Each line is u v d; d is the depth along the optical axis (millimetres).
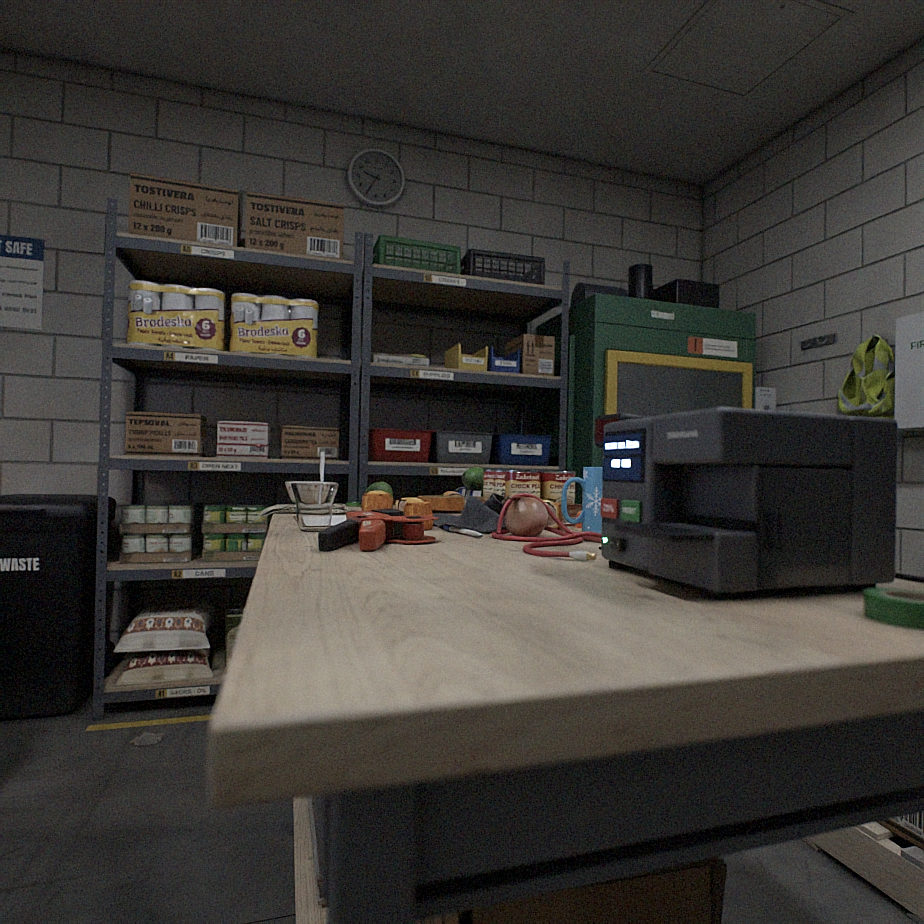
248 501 2817
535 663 332
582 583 577
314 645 356
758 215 3318
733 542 506
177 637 2384
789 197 3112
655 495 599
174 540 2419
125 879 1396
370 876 311
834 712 345
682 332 2879
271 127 2990
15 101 2657
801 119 3047
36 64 2681
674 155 3430
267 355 2455
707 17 2376
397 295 3010
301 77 2813
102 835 1560
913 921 1314
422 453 2699
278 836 1579
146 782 1829
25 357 2670
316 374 2869
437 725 273
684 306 2881
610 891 584
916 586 597
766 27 2420
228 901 1336
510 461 2826
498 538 933
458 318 3286
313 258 2511
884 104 2612
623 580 598
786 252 3123
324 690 285
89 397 2747
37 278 2682
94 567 2422
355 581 561
